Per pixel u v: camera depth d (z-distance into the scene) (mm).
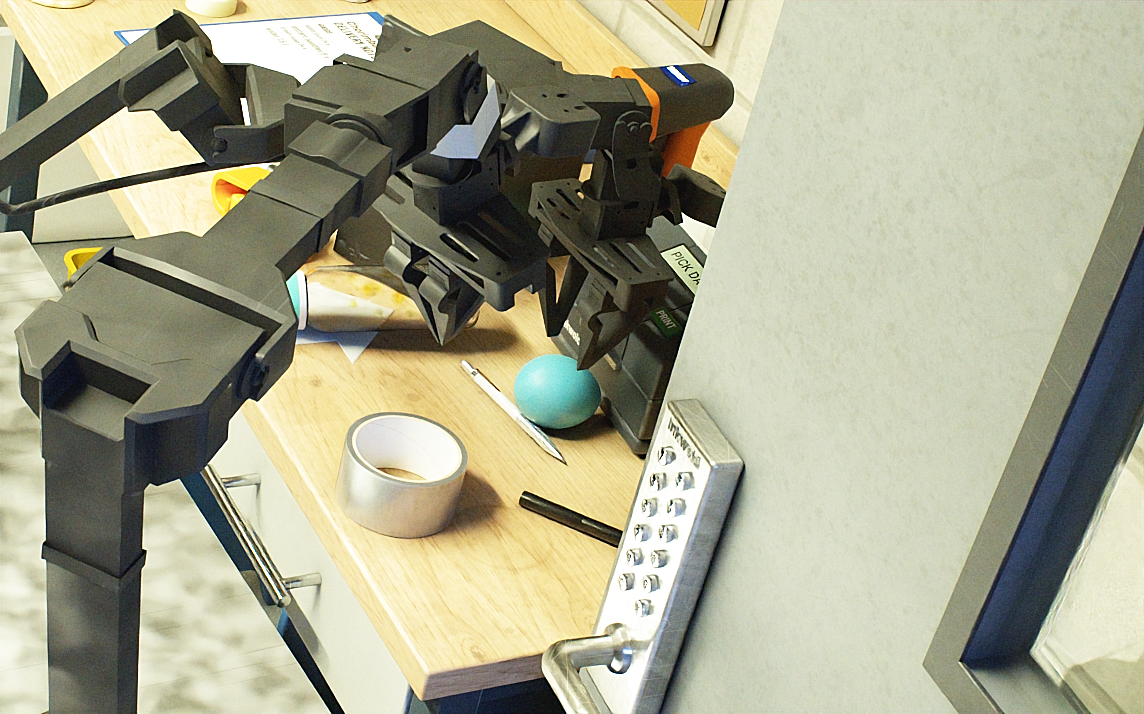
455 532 1483
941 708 959
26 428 1550
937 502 962
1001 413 917
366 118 1064
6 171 1403
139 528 920
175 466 890
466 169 1201
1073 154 868
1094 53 854
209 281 935
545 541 1495
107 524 900
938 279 960
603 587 1461
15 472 1501
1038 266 891
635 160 1500
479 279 1204
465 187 1211
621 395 1618
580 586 1457
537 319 1765
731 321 1138
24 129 1412
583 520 1508
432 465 1523
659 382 1570
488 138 1192
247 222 989
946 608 950
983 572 924
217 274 940
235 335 903
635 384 1598
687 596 1167
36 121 1410
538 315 1772
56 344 877
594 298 1523
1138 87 829
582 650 1201
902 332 987
